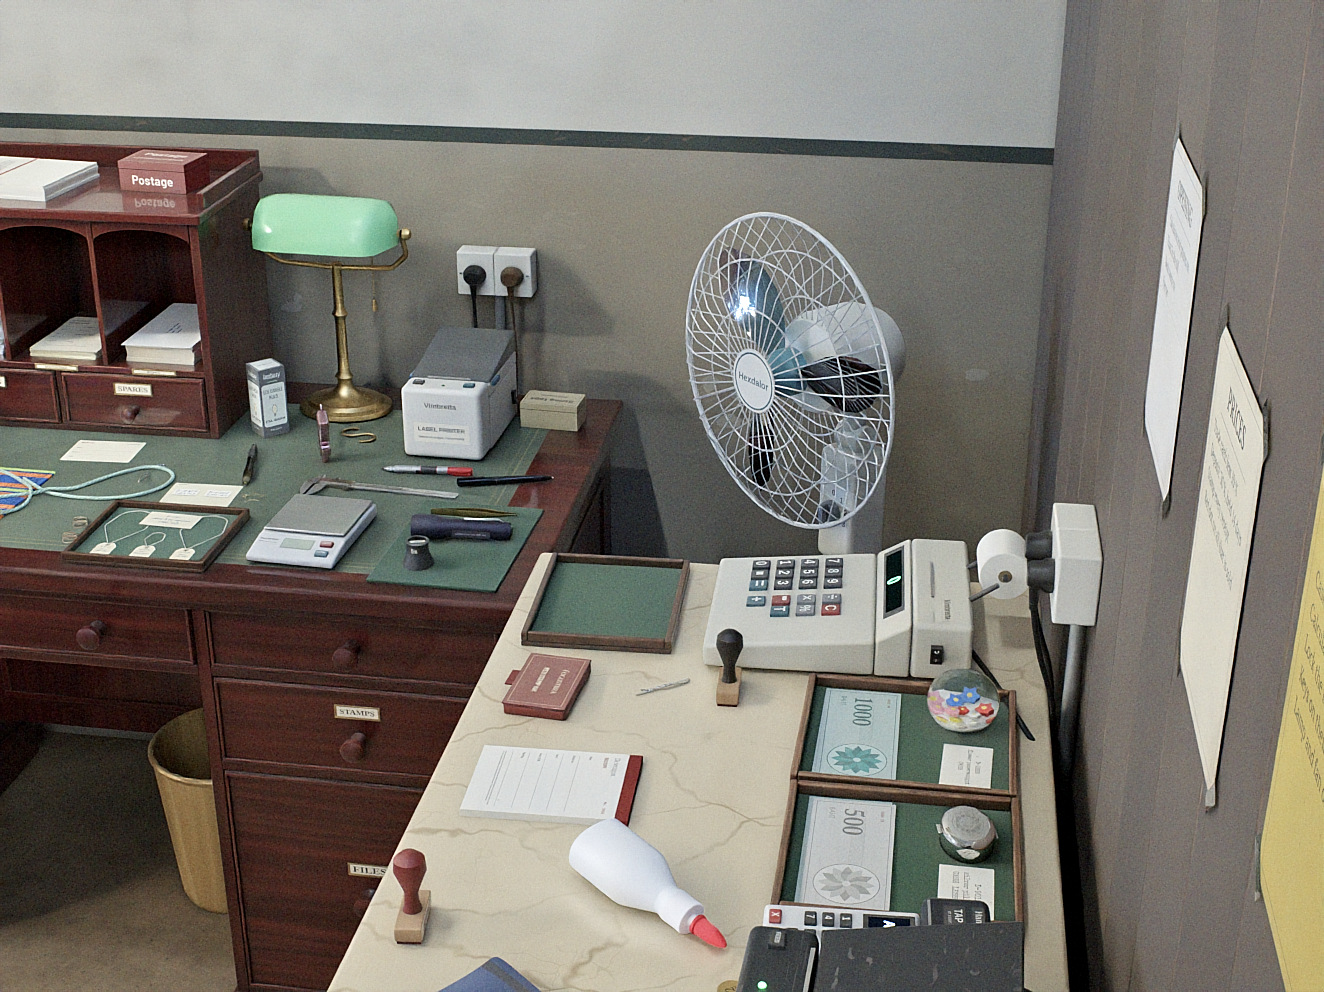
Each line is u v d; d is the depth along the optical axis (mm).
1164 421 1271
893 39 2658
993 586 1810
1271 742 845
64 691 3099
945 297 2803
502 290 2870
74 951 2818
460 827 1570
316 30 2787
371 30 2774
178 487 2575
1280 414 870
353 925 2521
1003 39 2634
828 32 2669
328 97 2828
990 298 2793
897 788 1593
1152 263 1411
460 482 2571
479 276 2842
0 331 2797
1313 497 785
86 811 3170
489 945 1423
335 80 2815
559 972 1393
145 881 2985
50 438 2743
